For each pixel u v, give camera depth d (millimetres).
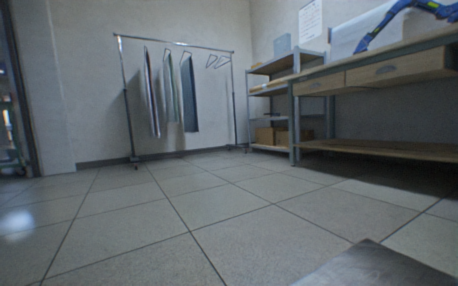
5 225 923
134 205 1078
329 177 1381
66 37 2009
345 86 1287
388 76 1069
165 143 2576
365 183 1220
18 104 1801
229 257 618
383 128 1687
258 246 664
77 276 573
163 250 671
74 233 815
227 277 538
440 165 1405
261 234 733
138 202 1116
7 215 1036
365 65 1175
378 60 1104
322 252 617
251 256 617
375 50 1071
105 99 2214
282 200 1032
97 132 2200
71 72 2049
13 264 642
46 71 1880
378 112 1706
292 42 2419
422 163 1489
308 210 904
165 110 2546
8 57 1748
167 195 1202
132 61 2318
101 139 2223
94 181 1627
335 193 1087
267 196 1098
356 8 1760
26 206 1150
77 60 2066
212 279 534
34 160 1884
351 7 1795
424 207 871
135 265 605
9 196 1355
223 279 532
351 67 1233
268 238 706
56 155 1962
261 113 3105
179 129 2654
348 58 1197
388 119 1648
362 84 1269
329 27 1994
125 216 947
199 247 677
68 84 2044
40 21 1834
